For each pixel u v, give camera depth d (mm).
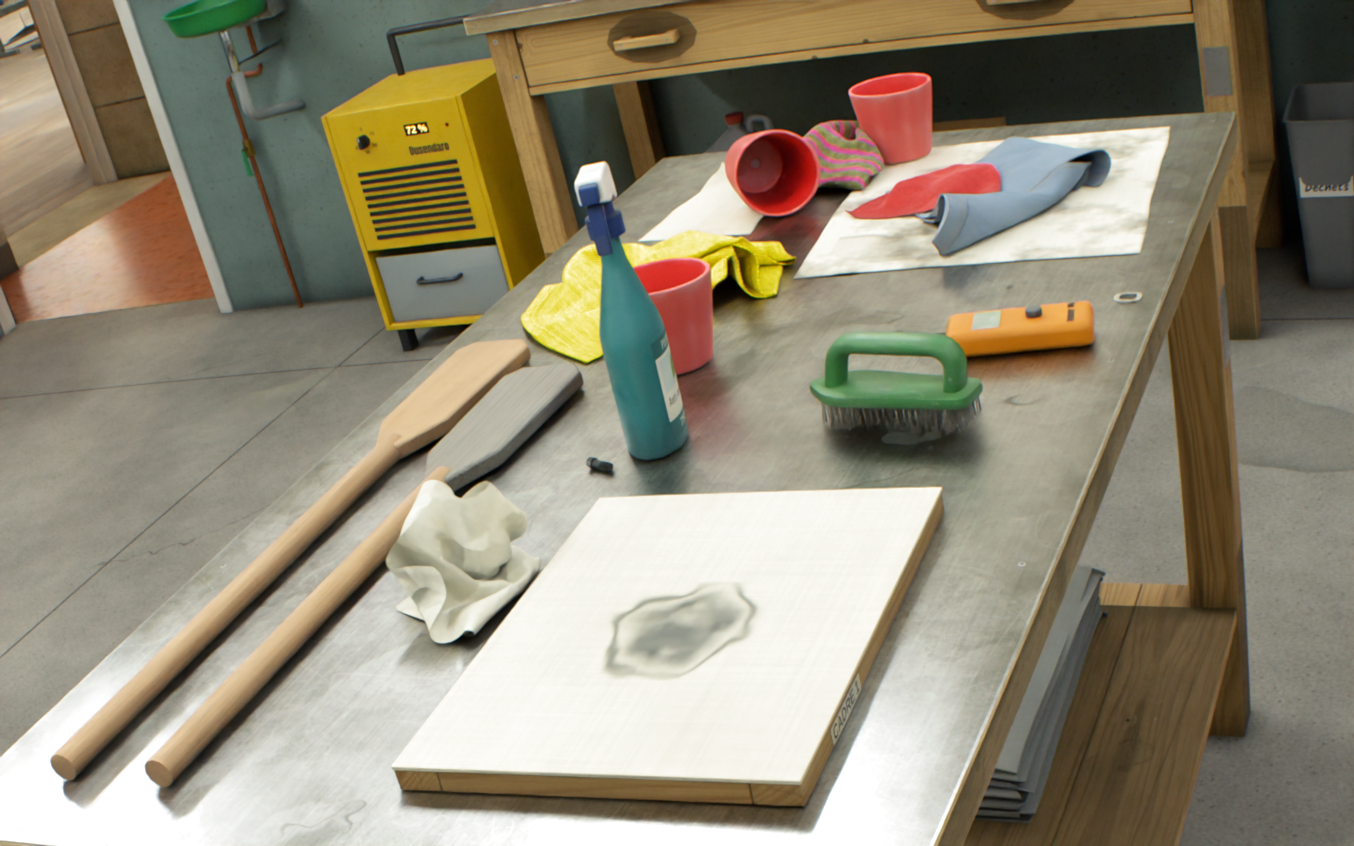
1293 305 3748
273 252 5434
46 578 4198
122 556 4182
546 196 4183
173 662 1516
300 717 1418
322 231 5310
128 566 4122
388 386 4666
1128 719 2297
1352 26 3725
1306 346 3566
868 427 1589
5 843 1382
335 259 5354
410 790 1289
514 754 1250
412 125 4406
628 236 2237
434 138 4404
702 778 1171
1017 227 1935
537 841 1197
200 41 5067
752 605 1335
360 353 4950
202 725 1403
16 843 1375
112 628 3862
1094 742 2276
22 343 6024
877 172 2177
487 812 1240
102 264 6663
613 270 1570
